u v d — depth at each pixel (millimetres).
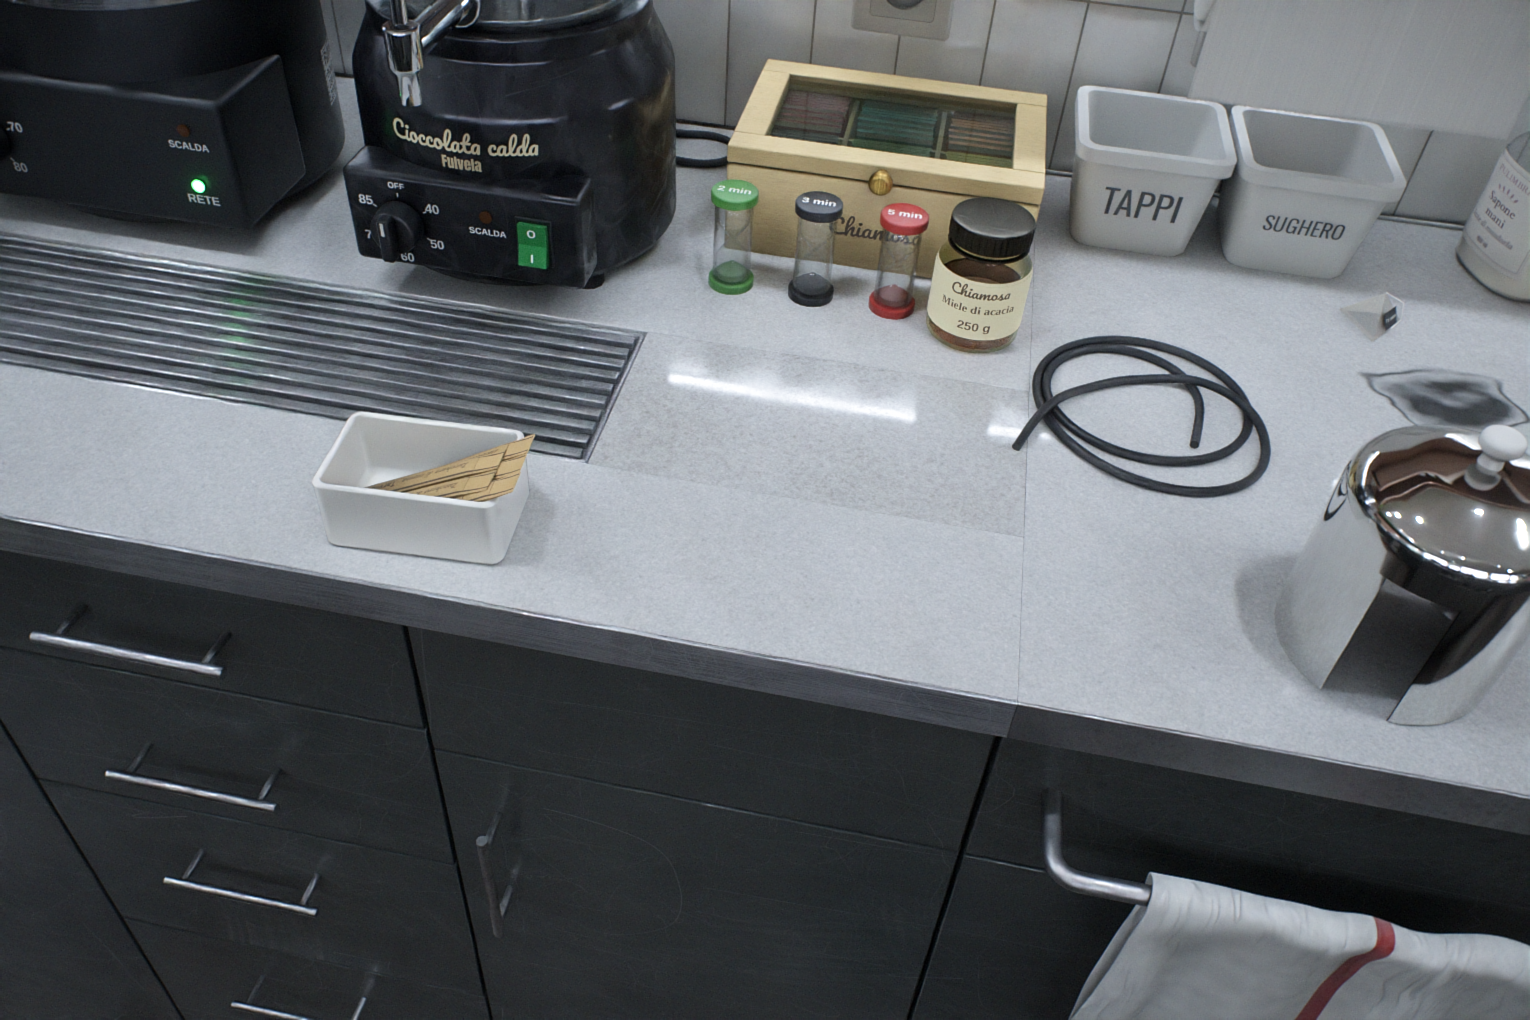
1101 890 662
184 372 806
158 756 886
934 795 734
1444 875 691
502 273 850
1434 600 579
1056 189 1057
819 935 874
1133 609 688
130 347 823
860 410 811
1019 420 811
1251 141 1001
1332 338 905
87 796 950
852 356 856
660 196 903
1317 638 640
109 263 901
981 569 705
